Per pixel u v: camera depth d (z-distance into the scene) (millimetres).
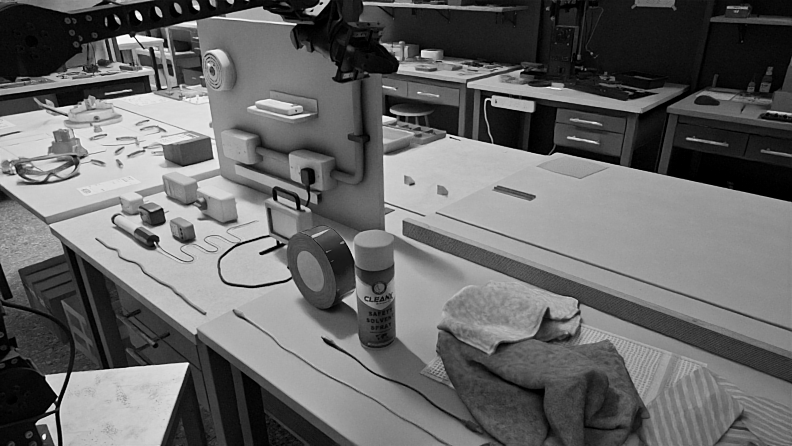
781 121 2248
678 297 1016
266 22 1297
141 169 1690
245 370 860
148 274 1134
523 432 689
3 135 2023
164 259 1203
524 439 675
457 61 3688
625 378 783
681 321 885
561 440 663
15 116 2319
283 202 1180
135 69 3597
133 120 2246
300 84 1290
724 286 1050
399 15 4156
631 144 2603
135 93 3613
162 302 1047
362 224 1310
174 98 2591
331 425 735
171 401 829
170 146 1716
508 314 886
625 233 1263
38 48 553
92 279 1423
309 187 1301
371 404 770
